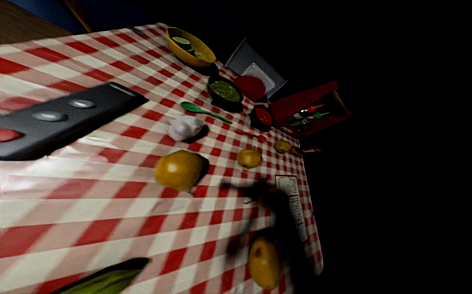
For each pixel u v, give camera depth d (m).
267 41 1.530
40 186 0.104
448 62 1.940
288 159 0.431
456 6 1.466
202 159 0.213
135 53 0.218
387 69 3.603
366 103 3.382
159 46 0.263
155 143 0.176
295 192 0.363
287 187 0.347
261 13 1.500
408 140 2.285
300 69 6.750
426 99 2.487
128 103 0.164
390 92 3.103
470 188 1.573
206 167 0.212
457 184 1.654
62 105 0.122
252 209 0.237
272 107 0.492
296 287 0.225
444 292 0.918
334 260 1.139
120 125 0.158
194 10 1.304
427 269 0.808
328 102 2.285
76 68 0.154
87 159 0.127
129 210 0.131
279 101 0.475
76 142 0.128
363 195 1.237
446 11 1.579
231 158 0.258
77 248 0.103
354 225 1.156
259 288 0.183
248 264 0.187
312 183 1.658
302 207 0.353
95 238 0.110
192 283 0.138
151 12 1.230
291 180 0.379
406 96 2.780
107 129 0.148
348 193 1.331
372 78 3.780
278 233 0.253
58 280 0.092
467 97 2.001
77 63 0.157
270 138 0.411
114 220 0.122
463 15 1.458
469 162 1.695
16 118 0.102
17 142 0.098
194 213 0.170
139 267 0.119
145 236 0.131
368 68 3.944
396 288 0.908
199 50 0.323
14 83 0.118
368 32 3.073
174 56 0.280
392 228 0.996
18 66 0.124
